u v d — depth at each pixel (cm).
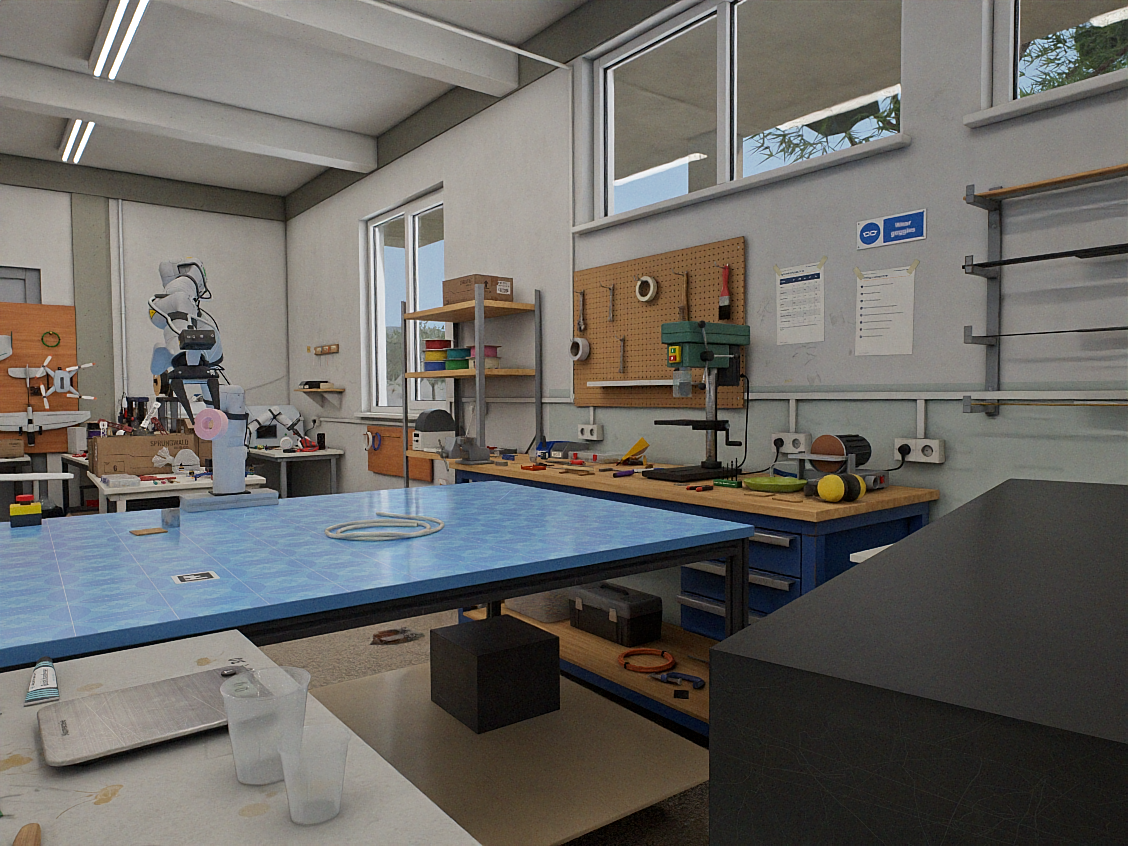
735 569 193.2
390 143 559.4
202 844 60.9
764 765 47.1
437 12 389.6
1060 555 76.2
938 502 249.4
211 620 118.6
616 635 312.7
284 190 725.3
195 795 68.4
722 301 312.0
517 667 226.2
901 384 258.1
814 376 284.7
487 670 220.1
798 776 45.7
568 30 391.8
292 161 635.7
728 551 190.3
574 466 303.0
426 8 385.5
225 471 230.3
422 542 175.2
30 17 392.0
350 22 367.2
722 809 49.0
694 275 327.5
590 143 391.0
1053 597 60.8
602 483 273.4
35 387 624.5
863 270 267.8
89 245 648.1
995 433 234.8
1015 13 236.2
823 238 280.0
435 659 240.1
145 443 453.6
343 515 215.4
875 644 49.7
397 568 149.1
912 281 253.9
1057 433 221.4
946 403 246.4
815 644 49.8
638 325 355.9
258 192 731.8
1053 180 208.5
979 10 234.8
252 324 735.3
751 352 307.4
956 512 103.7
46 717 81.1
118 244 663.9
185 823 63.9
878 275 263.4
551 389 414.6
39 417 624.6
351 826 63.3
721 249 315.3
